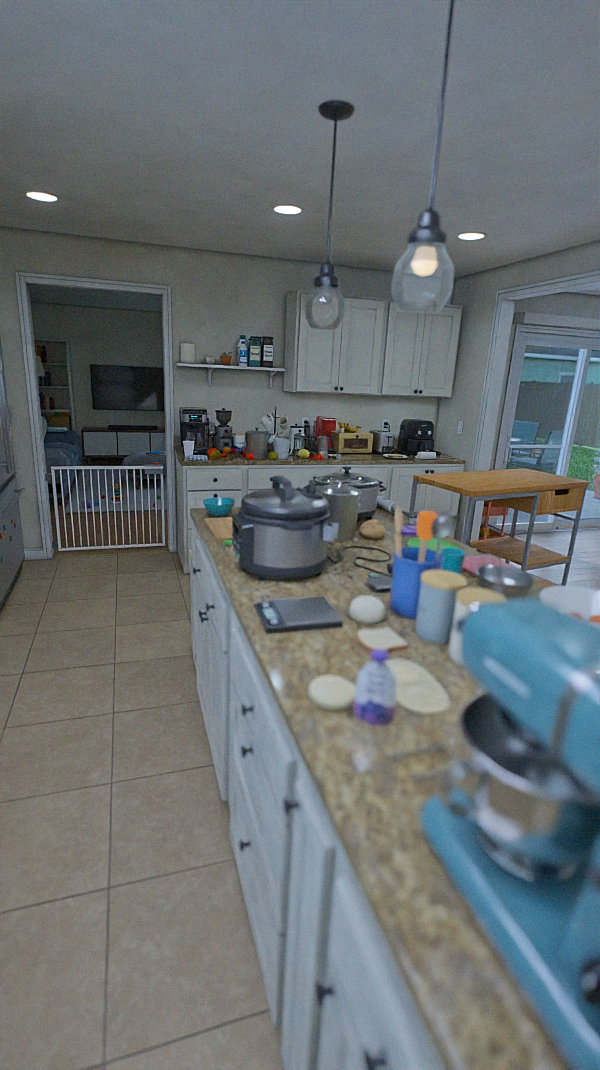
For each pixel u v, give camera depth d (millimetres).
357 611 1446
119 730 2360
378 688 1004
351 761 926
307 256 4108
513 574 1707
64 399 8624
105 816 1907
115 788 2035
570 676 553
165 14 1375
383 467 4349
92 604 3586
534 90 1646
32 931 1510
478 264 4102
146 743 2286
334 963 798
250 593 1609
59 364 8173
